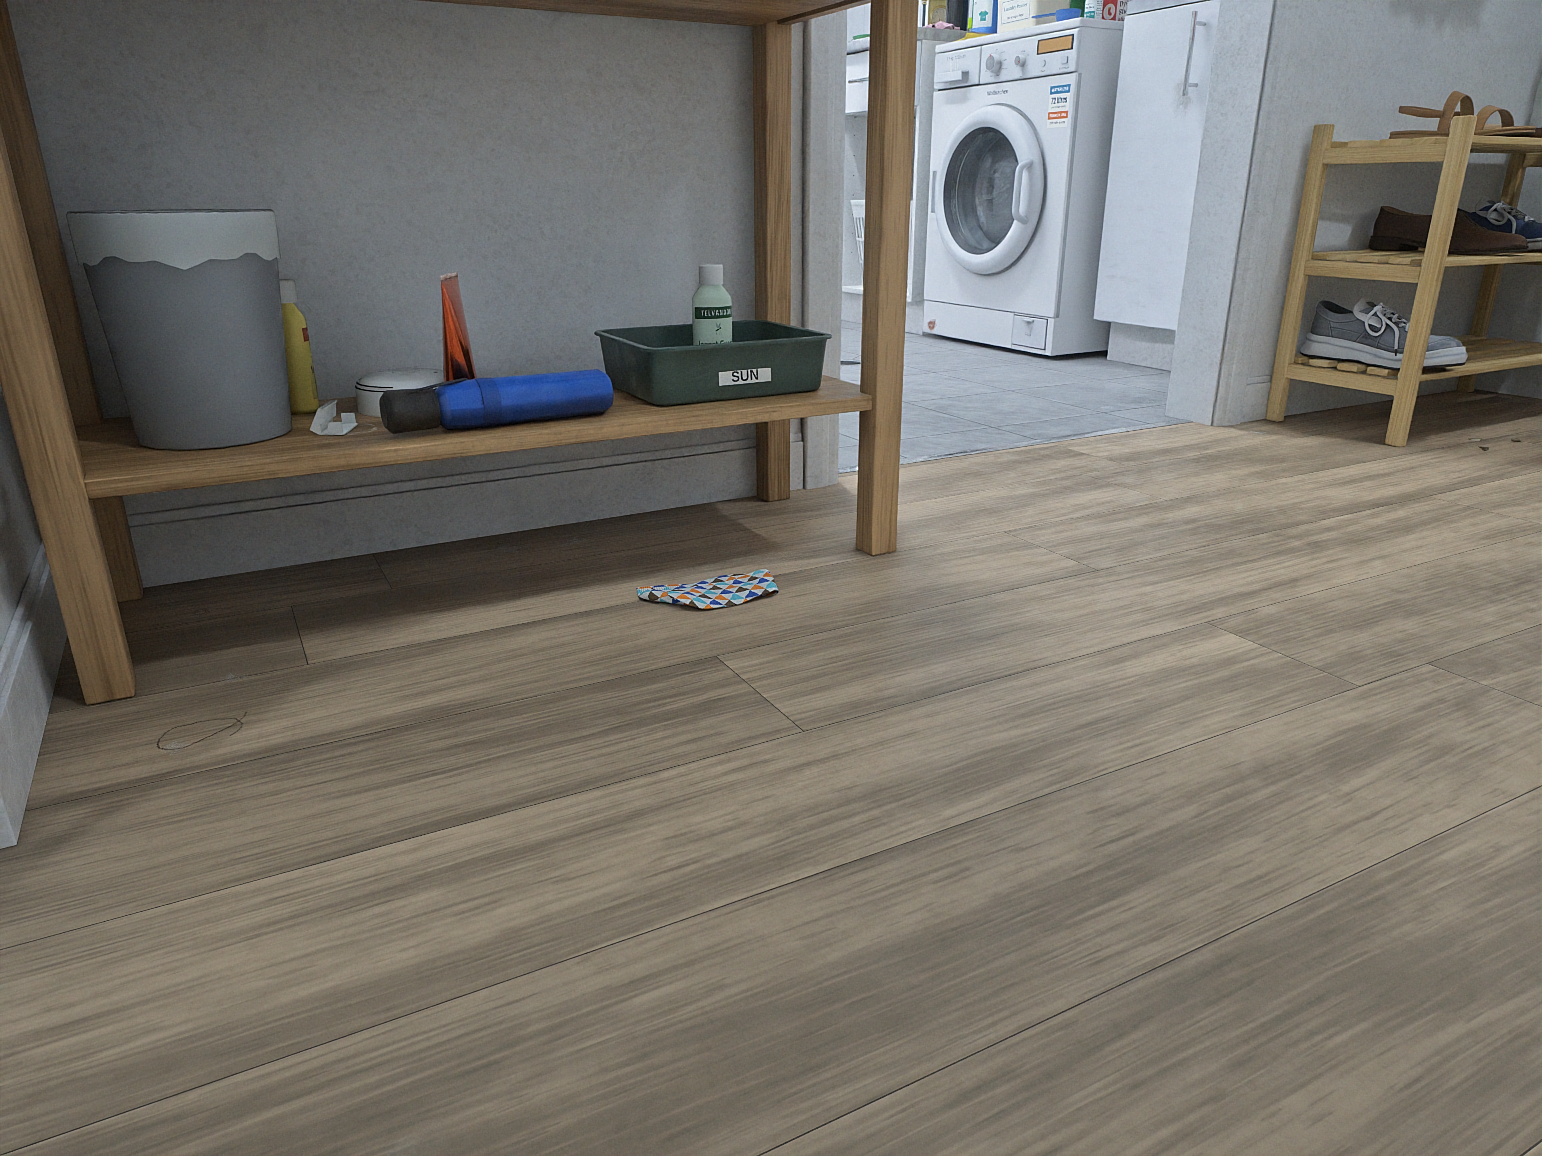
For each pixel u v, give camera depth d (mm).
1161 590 1229
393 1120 530
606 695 976
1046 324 2866
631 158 1375
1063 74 2661
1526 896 696
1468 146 1733
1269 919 674
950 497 1604
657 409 1202
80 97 1083
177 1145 516
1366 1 1931
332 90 1189
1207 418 2090
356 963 638
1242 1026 588
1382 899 693
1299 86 1916
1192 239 2049
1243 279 1986
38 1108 537
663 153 1393
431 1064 564
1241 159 1926
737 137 1435
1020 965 635
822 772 846
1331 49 1926
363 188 1235
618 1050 573
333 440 1056
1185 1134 521
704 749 882
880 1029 587
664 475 1530
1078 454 1863
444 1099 542
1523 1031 584
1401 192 2149
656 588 1232
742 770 849
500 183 1306
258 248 996
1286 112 1896
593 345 1429
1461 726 916
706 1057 568
